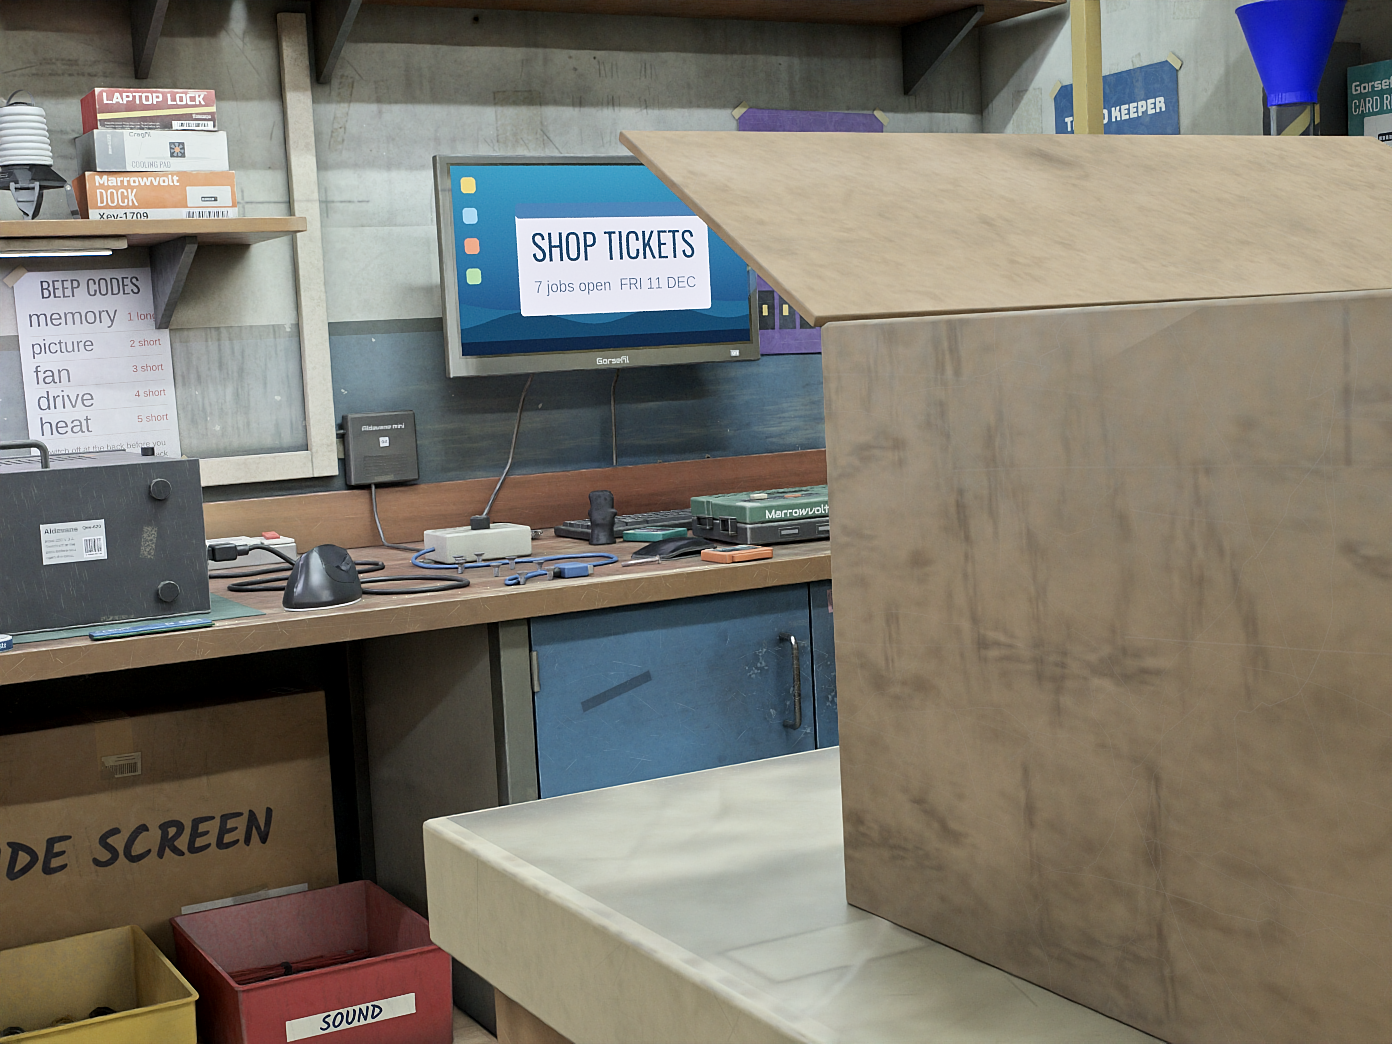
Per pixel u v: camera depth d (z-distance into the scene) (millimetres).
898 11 3154
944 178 496
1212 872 313
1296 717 294
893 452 383
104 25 2664
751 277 2997
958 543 367
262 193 2788
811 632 2518
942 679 376
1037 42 3269
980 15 3140
